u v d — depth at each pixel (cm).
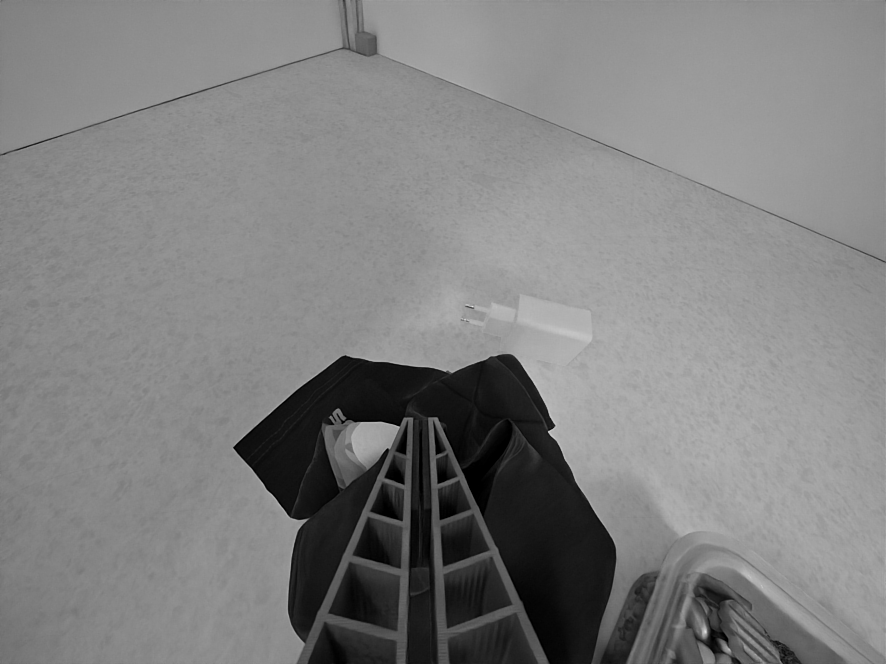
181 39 39.3
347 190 35.1
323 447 17.9
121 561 16.2
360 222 32.5
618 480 21.2
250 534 17.5
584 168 43.6
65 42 31.9
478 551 7.0
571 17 40.8
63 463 18.2
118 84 36.8
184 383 21.6
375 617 6.6
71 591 15.3
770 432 24.5
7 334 22.0
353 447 13.2
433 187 37.2
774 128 37.4
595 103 45.5
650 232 37.1
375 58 57.2
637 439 23.0
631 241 35.8
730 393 26.0
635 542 19.3
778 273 35.7
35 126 33.2
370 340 25.0
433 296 28.2
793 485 22.3
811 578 19.2
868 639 17.8
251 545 17.2
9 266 25.1
